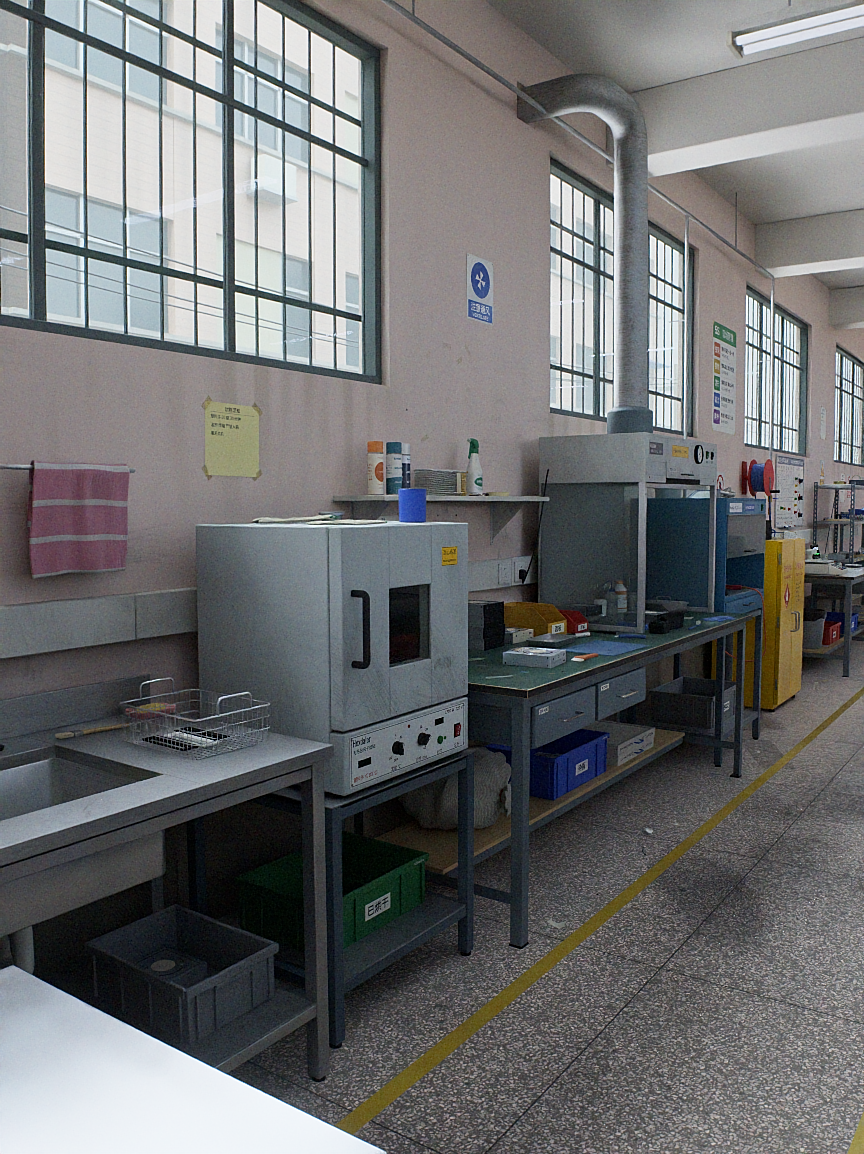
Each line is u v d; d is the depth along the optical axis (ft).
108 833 5.287
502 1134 6.303
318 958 6.811
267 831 9.486
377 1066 7.115
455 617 8.436
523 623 12.215
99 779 6.424
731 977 8.438
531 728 9.030
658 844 11.862
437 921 8.493
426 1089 6.822
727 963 8.706
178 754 6.356
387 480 10.253
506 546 13.177
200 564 8.059
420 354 11.318
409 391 11.169
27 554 7.206
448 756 8.614
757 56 13.634
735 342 21.231
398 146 10.785
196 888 8.190
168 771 6.056
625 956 8.884
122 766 6.257
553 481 13.110
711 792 13.995
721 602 15.124
